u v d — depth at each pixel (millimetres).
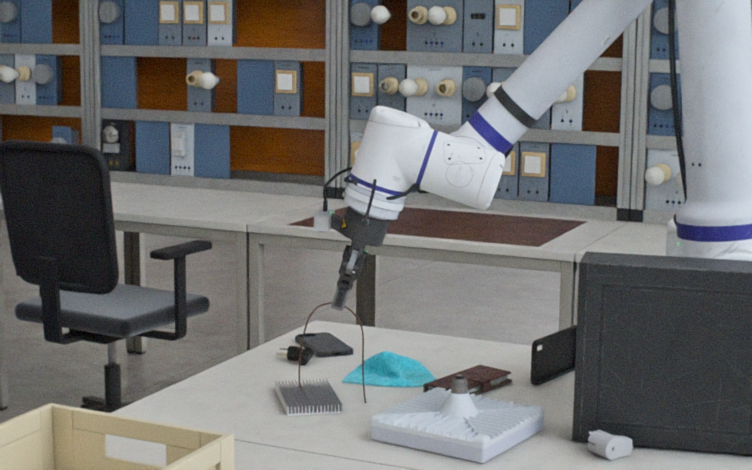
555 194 4383
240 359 2568
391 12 4484
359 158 2197
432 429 2053
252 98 4795
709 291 1999
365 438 2109
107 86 5047
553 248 3787
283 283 6911
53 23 5410
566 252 3730
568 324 3764
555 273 7252
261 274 4173
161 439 1781
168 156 4981
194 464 1658
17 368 5237
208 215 4304
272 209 4444
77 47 5068
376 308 5005
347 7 4568
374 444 2080
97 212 3960
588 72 4526
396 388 2387
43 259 4032
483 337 5834
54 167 4002
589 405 2075
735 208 2108
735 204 2112
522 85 2268
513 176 4434
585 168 4327
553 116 4345
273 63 4739
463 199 2189
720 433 2030
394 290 6774
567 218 4328
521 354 2629
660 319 2025
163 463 1979
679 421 2044
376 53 4560
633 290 2028
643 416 2057
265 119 4778
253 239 4146
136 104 5284
